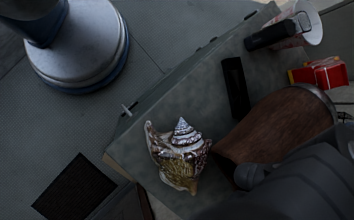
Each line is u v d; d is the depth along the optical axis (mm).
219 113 293
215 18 1341
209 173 292
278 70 331
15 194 943
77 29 803
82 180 1084
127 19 1141
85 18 811
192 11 1280
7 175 927
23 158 963
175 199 276
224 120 296
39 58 752
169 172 247
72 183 1063
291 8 237
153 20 1195
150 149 239
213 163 294
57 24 743
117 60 946
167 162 231
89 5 812
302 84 244
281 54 333
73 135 1069
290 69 337
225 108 296
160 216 693
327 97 220
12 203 937
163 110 264
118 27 868
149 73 1205
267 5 321
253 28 310
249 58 308
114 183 1155
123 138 248
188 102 276
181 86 271
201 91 282
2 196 917
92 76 879
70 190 1059
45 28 662
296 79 323
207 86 285
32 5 265
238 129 232
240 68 288
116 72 1022
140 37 1175
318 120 196
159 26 1210
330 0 440
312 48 554
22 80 949
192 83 277
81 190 1082
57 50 779
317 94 219
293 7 228
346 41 434
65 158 1055
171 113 268
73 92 952
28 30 565
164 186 269
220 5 1351
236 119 304
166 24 1225
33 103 980
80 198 1080
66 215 1049
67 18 783
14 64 925
